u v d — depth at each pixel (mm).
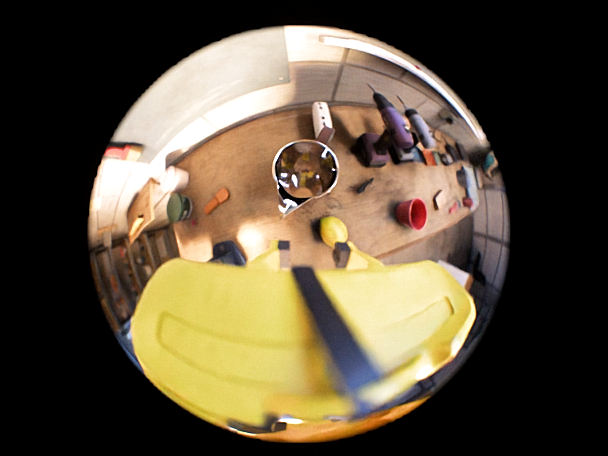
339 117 367
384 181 405
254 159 402
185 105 130
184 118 179
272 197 423
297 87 242
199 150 390
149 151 179
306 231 438
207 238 448
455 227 1263
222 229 441
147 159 203
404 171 393
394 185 405
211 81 99
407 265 69
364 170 401
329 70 156
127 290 440
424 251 1342
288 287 54
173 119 148
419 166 383
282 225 436
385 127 220
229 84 144
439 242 1317
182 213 367
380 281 57
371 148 324
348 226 433
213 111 238
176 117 150
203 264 60
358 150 390
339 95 290
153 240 1215
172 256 1418
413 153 370
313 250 447
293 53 80
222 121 313
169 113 111
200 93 122
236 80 139
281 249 97
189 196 422
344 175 407
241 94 207
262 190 419
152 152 198
